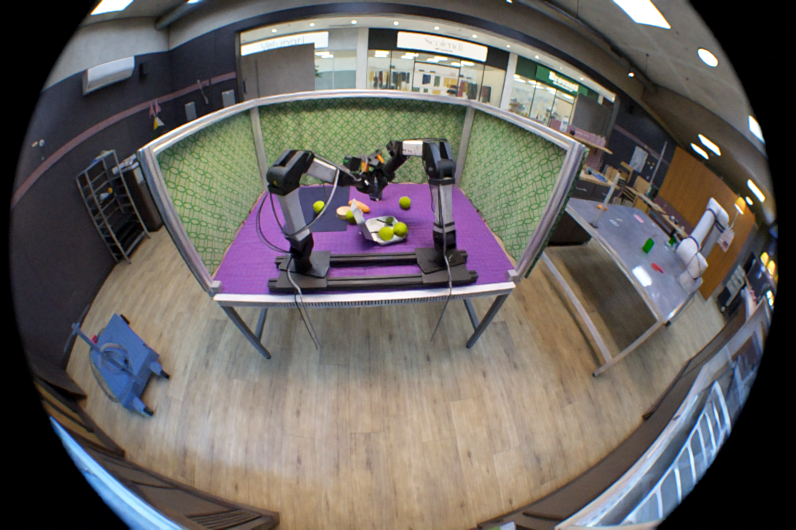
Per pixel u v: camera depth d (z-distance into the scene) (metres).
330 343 1.377
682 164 1.855
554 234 2.161
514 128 0.908
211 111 2.551
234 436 0.809
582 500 0.250
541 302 1.700
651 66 1.368
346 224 1.158
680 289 0.799
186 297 1.460
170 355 1.054
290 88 3.498
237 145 1.007
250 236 1.047
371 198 1.343
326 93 1.079
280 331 1.396
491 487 0.702
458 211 1.335
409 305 1.652
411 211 1.296
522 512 0.386
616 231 1.284
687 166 1.731
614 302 1.672
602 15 1.083
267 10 1.728
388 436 0.965
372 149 1.395
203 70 2.062
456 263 0.912
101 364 0.419
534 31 2.091
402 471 0.813
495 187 1.152
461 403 1.115
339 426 0.986
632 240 1.217
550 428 0.920
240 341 1.285
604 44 1.693
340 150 1.376
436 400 1.133
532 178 0.846
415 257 0.949
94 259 1.137
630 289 1.805
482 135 1.205
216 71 2.150
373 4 1.936
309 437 0.912
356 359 1.310
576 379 1.148
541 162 0.773
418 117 1.297
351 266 0.938
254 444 0.809
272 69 3.169
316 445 0.884
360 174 0.896
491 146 1.133
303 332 1.414
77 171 0.712
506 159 1.012
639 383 0.968
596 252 2.304
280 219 1.170
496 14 1.991
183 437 0.673
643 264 0.995
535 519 0.296
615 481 0.233
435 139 0.744
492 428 0.982
